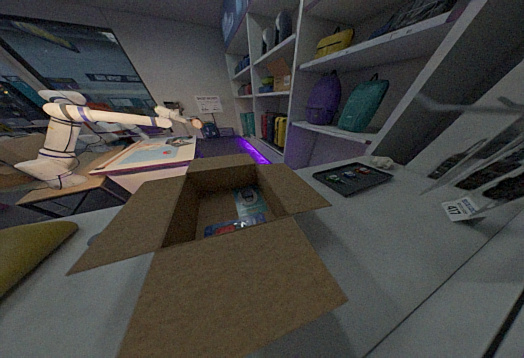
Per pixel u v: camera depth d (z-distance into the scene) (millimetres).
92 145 1666
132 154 1437
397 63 762
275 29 1142
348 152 1240
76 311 173
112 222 195
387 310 174
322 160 1595
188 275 130
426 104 78
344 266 220
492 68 523
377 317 168
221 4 1862
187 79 2797
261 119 1998
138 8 1939
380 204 350
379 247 248
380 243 255
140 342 95
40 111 4420
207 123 3404
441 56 395
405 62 733
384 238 264
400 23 500
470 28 353
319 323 164
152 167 1273
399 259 229
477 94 584
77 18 1907
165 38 2315
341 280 203
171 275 130
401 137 663
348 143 1209
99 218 310
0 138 1454
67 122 950
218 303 113
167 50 2419
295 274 131
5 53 1898
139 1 1802
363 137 725
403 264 222
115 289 193
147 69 2494
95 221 303
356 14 774
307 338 153
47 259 230
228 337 97
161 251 151
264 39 1361
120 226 188
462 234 272
